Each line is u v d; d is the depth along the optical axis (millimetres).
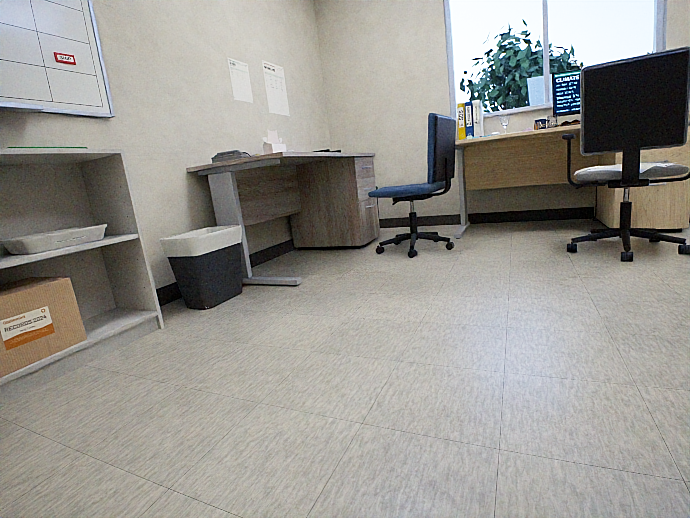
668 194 2215
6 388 1138
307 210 3025
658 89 1590
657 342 1049
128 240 1595
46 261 1490
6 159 1239
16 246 1267
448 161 2406
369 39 3465
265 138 2332
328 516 632
